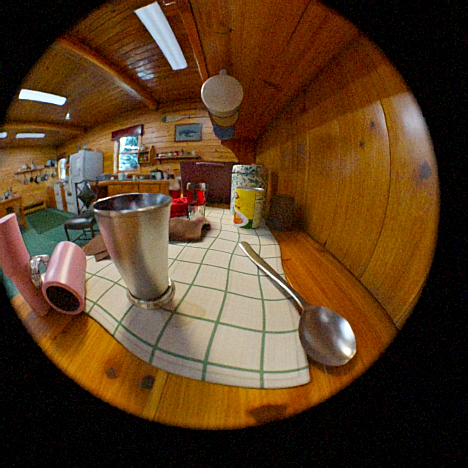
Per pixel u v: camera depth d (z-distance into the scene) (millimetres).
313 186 286
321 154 243
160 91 1950
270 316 102
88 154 2291
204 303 125
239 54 172
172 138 2632
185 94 2181
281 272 171
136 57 894
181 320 100
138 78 1389
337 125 169
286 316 97
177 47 863
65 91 763
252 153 987
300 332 68
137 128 2547
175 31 607
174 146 2670
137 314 96
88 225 1322
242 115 532
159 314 103
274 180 590
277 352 59
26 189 1540
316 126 243
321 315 76
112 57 705
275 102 369
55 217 2102
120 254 86
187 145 2641
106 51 543
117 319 79
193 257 216
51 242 1131
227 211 493
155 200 148
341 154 175
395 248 51
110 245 84
